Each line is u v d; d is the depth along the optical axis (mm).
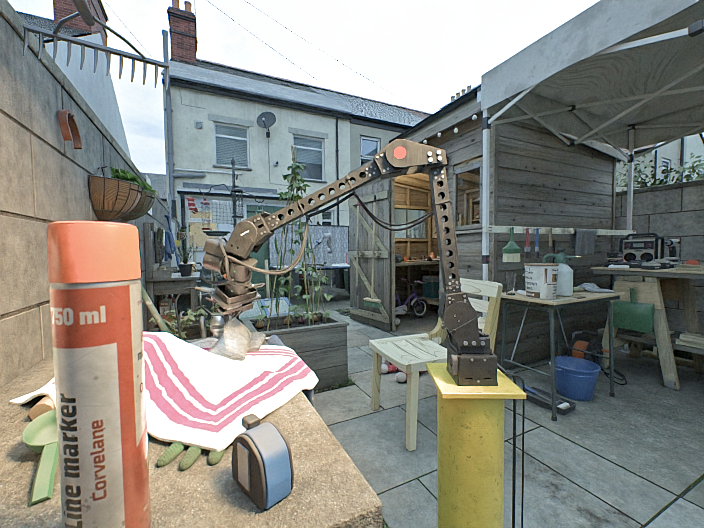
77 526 255
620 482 1348
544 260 2091
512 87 1874
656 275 2267
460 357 683
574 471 1417
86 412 253
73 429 252
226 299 736
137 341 283
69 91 1023
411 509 1221
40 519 317
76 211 1065
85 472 254
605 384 2309
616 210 3252
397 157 681
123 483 270
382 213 3879
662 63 2224
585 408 1969
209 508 328
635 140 2927
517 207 2569
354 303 4434
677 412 1908
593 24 1483
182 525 308
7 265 679
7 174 688
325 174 9374
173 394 497
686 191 2779
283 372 670
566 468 1437
